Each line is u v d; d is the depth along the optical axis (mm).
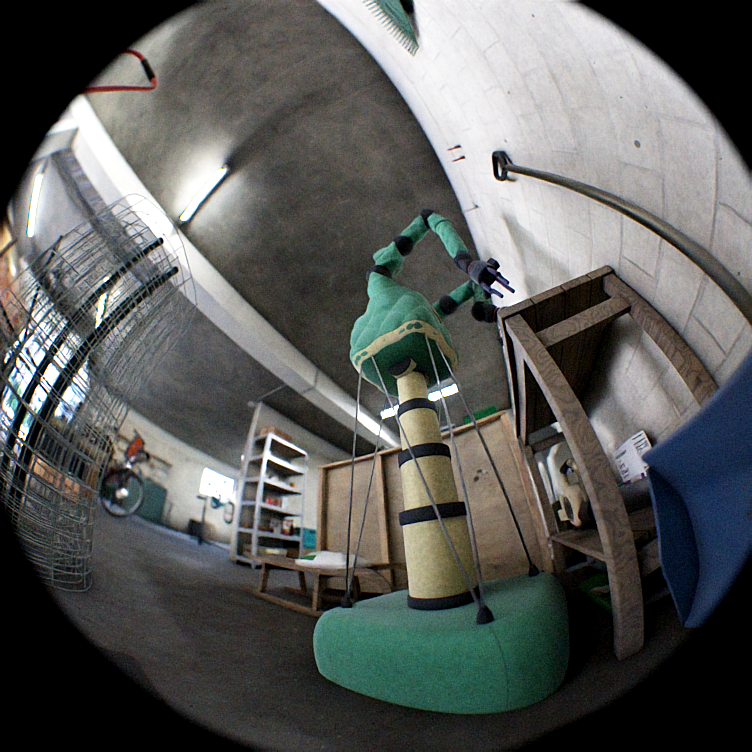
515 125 402
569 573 518
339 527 1379
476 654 130
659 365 334
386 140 1141
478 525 1021
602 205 327
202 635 168
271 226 1523
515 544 856
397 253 967
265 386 2915
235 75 484
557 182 358
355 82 766
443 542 396
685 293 188
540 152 407
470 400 3516
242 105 723
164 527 2517
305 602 733
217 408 3246
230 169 1089
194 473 4147
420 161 1270
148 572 360
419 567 375
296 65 571
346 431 3914
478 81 336
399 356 777
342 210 1520
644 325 324
